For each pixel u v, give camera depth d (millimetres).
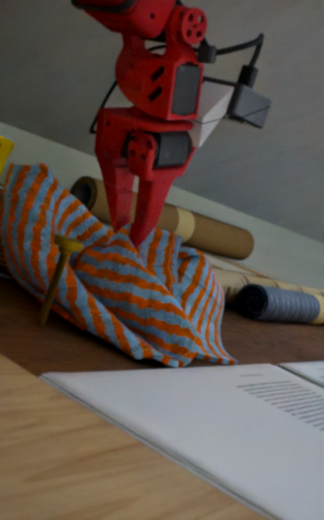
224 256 1299
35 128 1207
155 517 207
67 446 236
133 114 490
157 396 373
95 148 517
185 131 492
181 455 298
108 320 456
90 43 960
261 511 275
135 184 1515
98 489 212
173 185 1625
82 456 232
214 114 494
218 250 1257
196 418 359
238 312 844
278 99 1235
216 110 494
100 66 1029
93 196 1006
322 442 398
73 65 1013
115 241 514
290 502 290
